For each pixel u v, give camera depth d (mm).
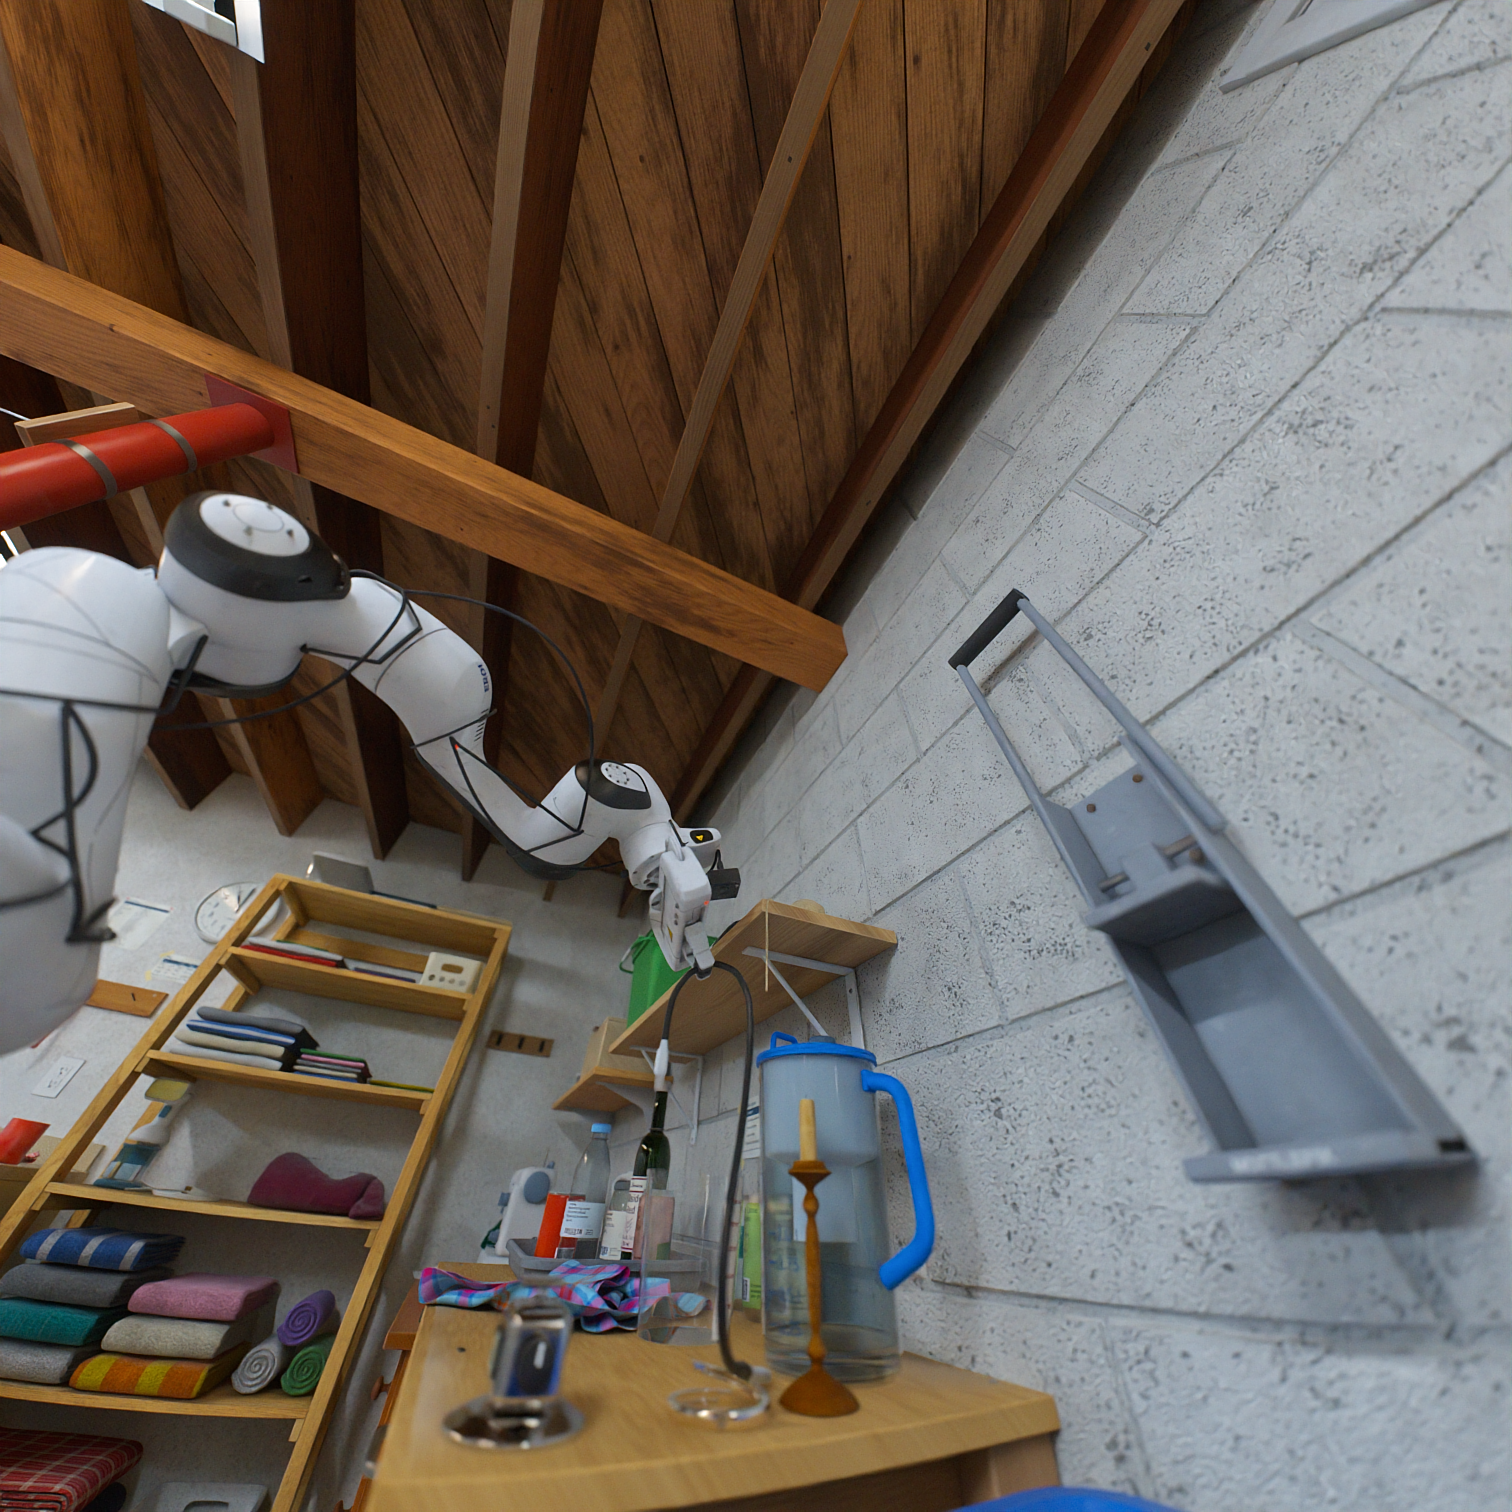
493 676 1525
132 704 309
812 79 631
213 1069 1298
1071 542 601
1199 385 496
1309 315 408
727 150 829
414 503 924
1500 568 261
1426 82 361
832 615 1360
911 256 923
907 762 779
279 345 850
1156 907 316
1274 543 383
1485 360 289
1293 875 308
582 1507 207
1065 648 495
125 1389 881
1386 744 286
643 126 809
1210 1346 261
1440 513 295
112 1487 893
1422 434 311
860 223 893
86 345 737
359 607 462
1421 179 349
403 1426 239
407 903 1797
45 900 218
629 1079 1255
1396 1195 223
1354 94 417
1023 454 758
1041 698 566
